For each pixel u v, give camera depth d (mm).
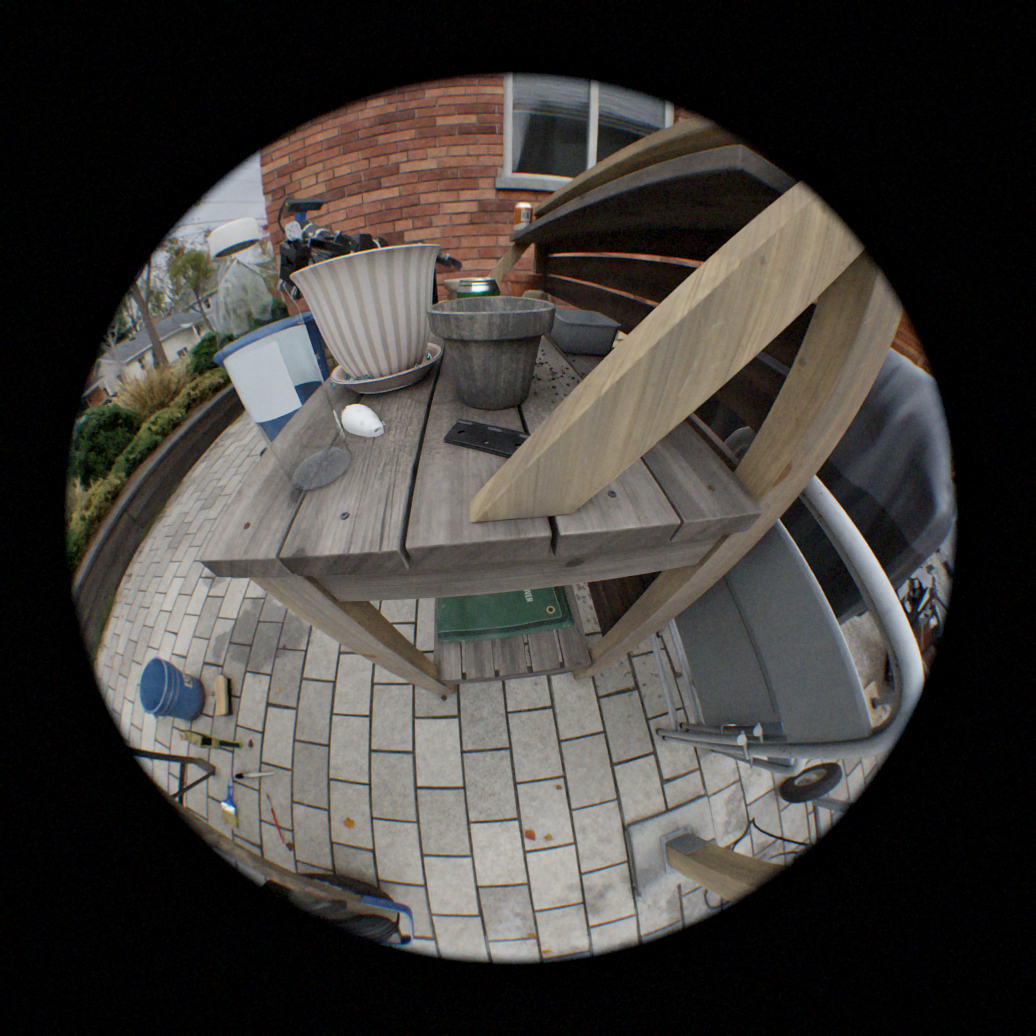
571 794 640
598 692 862
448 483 214
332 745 698
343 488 212
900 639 84
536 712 826
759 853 347
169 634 821
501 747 750
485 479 217
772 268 71
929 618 684
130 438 1456
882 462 416
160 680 565
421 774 675
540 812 606
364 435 262
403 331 279
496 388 267
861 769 378
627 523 189
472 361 243
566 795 642
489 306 281
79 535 678
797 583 229
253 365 122
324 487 213
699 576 313
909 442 318
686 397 128
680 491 212
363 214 987
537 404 302
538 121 1022
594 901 372
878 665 677
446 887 416
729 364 113
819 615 192
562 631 756
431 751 729
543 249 810
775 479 186
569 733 775
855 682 129
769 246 63
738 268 75
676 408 134
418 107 501
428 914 333
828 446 157
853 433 499
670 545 254
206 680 737
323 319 239
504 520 190
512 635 748
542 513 188
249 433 2092
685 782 620
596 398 127
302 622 992
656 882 375
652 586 409
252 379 128
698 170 75
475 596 820
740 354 108
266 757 611
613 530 187
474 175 921
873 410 405
